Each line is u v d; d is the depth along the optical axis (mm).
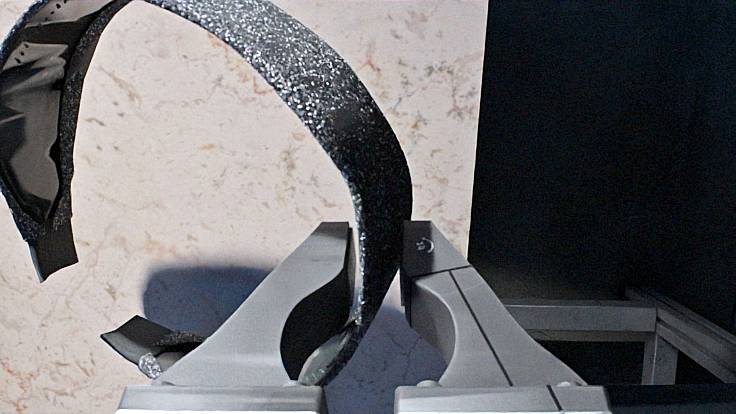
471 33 256
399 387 132
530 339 152
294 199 262
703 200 1052
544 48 1016
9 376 267
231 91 256
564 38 1015
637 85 1027
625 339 1075
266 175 260
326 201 262
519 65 1018
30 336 265
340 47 255
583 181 1042
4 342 265
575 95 1026
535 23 1011
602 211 1049
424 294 169
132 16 252
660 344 933
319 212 263
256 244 264
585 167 1040
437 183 263
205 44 254
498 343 151
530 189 1041
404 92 258
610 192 1046
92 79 254
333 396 272
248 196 261
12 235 260
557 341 1072
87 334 266
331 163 261
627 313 926
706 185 1049
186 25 253
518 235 1050
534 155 1035
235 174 260
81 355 267
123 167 258
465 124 260
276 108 257
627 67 1023
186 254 263
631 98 1029
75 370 268
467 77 258
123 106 256
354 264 195
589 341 1074
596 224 1051
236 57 255
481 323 157
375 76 257
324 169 261
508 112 1026
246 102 257
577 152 1037
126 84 255
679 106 1033
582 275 1060
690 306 1072
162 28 253
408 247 181
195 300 266
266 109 257
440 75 258
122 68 254
